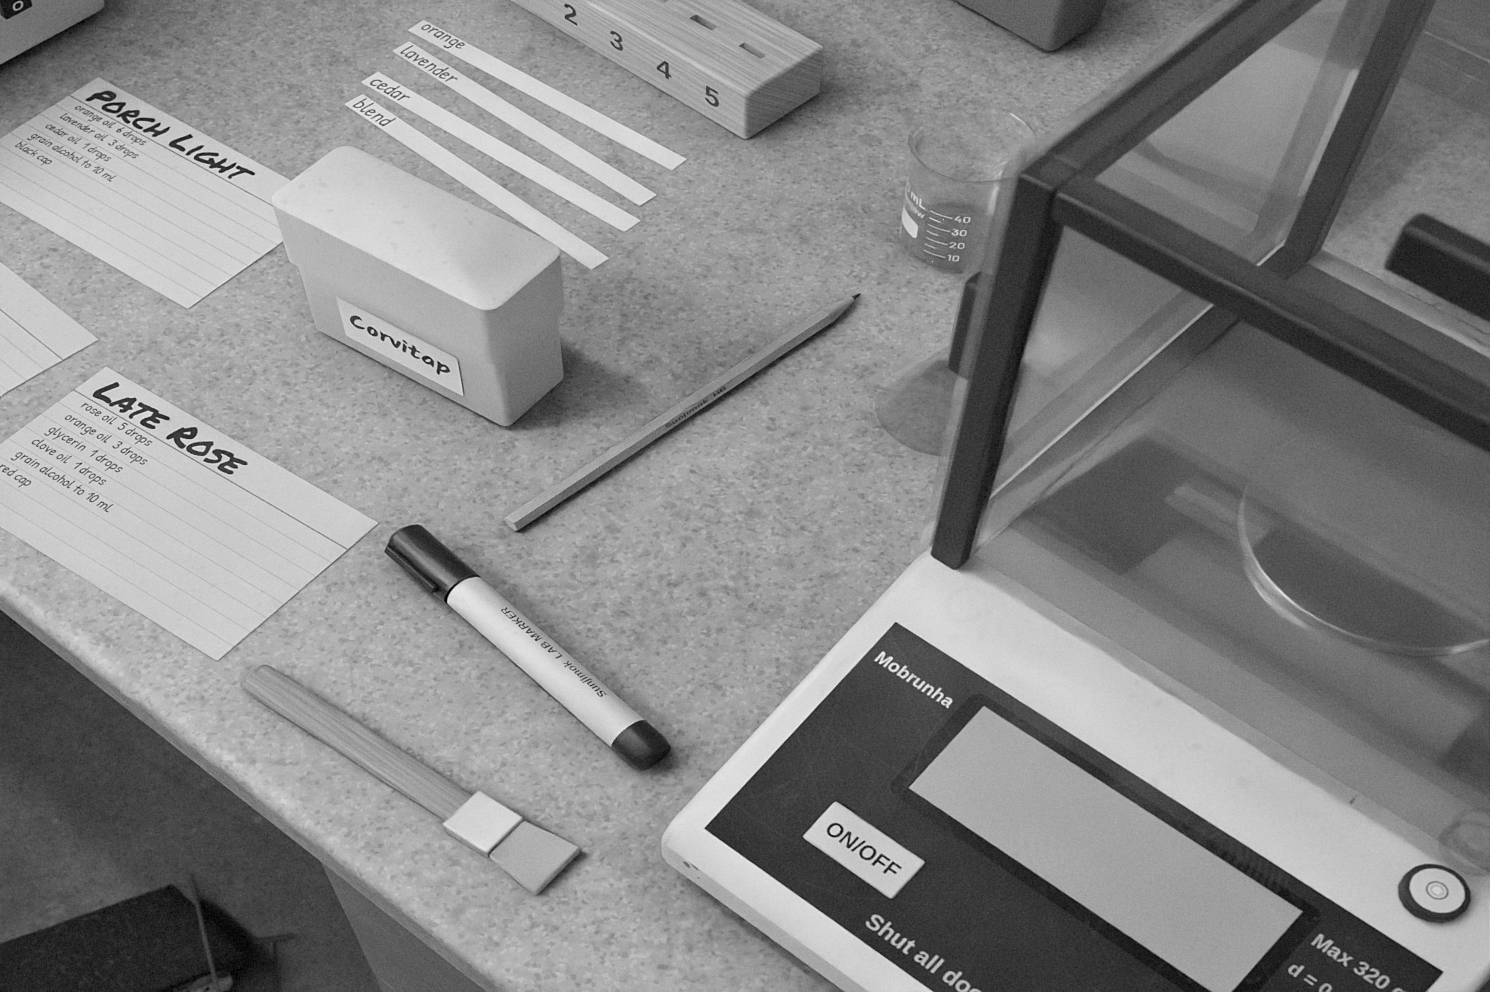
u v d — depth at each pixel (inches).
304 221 26.35
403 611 26.41
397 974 35.21
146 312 29.41
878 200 31.15
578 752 25.21
